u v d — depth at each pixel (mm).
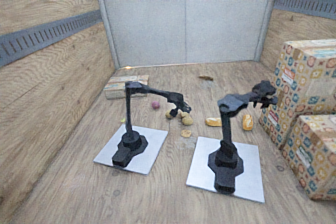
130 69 2413
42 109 1082
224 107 741
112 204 880
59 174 1053
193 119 1402
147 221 804
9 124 865
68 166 1099
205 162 1033
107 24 2096
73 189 964
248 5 1978
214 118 1310
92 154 1169
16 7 928
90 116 1541
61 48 1288
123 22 2107
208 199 868
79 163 1113
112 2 1983
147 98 1726
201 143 1161
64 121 1290
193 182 933
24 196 931
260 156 1058
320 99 865
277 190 879
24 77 962
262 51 2231
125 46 2278
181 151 1137
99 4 1972
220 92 1723
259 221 770
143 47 2283
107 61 2163
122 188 950
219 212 813
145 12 2039
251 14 2031
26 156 953
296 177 926
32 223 831
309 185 831
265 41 2144
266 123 1209
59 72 1256
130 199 896
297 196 847
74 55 1453
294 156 939
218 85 1846
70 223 819
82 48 1584
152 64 2420
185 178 974
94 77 1799
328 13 1240
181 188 926
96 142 1262
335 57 740
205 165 1016
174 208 843
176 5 1992
